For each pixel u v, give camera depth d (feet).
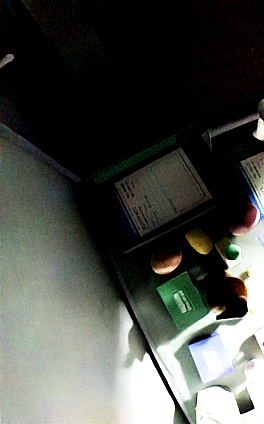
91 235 1.689
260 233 1.448
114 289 1.586
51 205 1.272
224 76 4.258
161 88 4.538
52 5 2.902
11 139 1.078
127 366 1.121
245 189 1.522
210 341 1.350
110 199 1.728
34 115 1.644
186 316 1.421
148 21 5.072
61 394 0.583
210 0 4.801
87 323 1.010
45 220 1.125
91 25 3.719
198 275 1.503
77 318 0.955
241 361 1.312
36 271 0.853
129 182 1.708
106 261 1.725
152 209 1.634
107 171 1.624
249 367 1.190
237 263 1.454
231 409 1.013
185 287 1.458
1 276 0.650
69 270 1.120
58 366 0.661
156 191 1.649
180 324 1.420
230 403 1.083
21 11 2.885
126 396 0.917
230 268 1.459
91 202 1.775
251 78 4.108
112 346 1.104
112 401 0.796
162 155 1.693
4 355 0.489
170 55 4.662
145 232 1.617
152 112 4.478
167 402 1.298
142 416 0.912
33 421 0.415
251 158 1.538
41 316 0.738
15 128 1.074
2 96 1.044
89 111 4.850
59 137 2.074
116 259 1.653
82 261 1.322
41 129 1.467
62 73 3.928
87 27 3.731
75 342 0.837
